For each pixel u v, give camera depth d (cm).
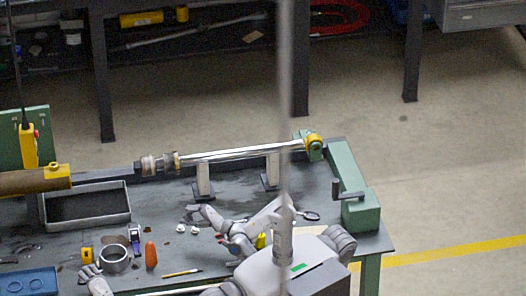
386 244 430.0
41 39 654.4
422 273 535.7
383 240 431.7
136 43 649.2
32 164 410.7
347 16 675.6
